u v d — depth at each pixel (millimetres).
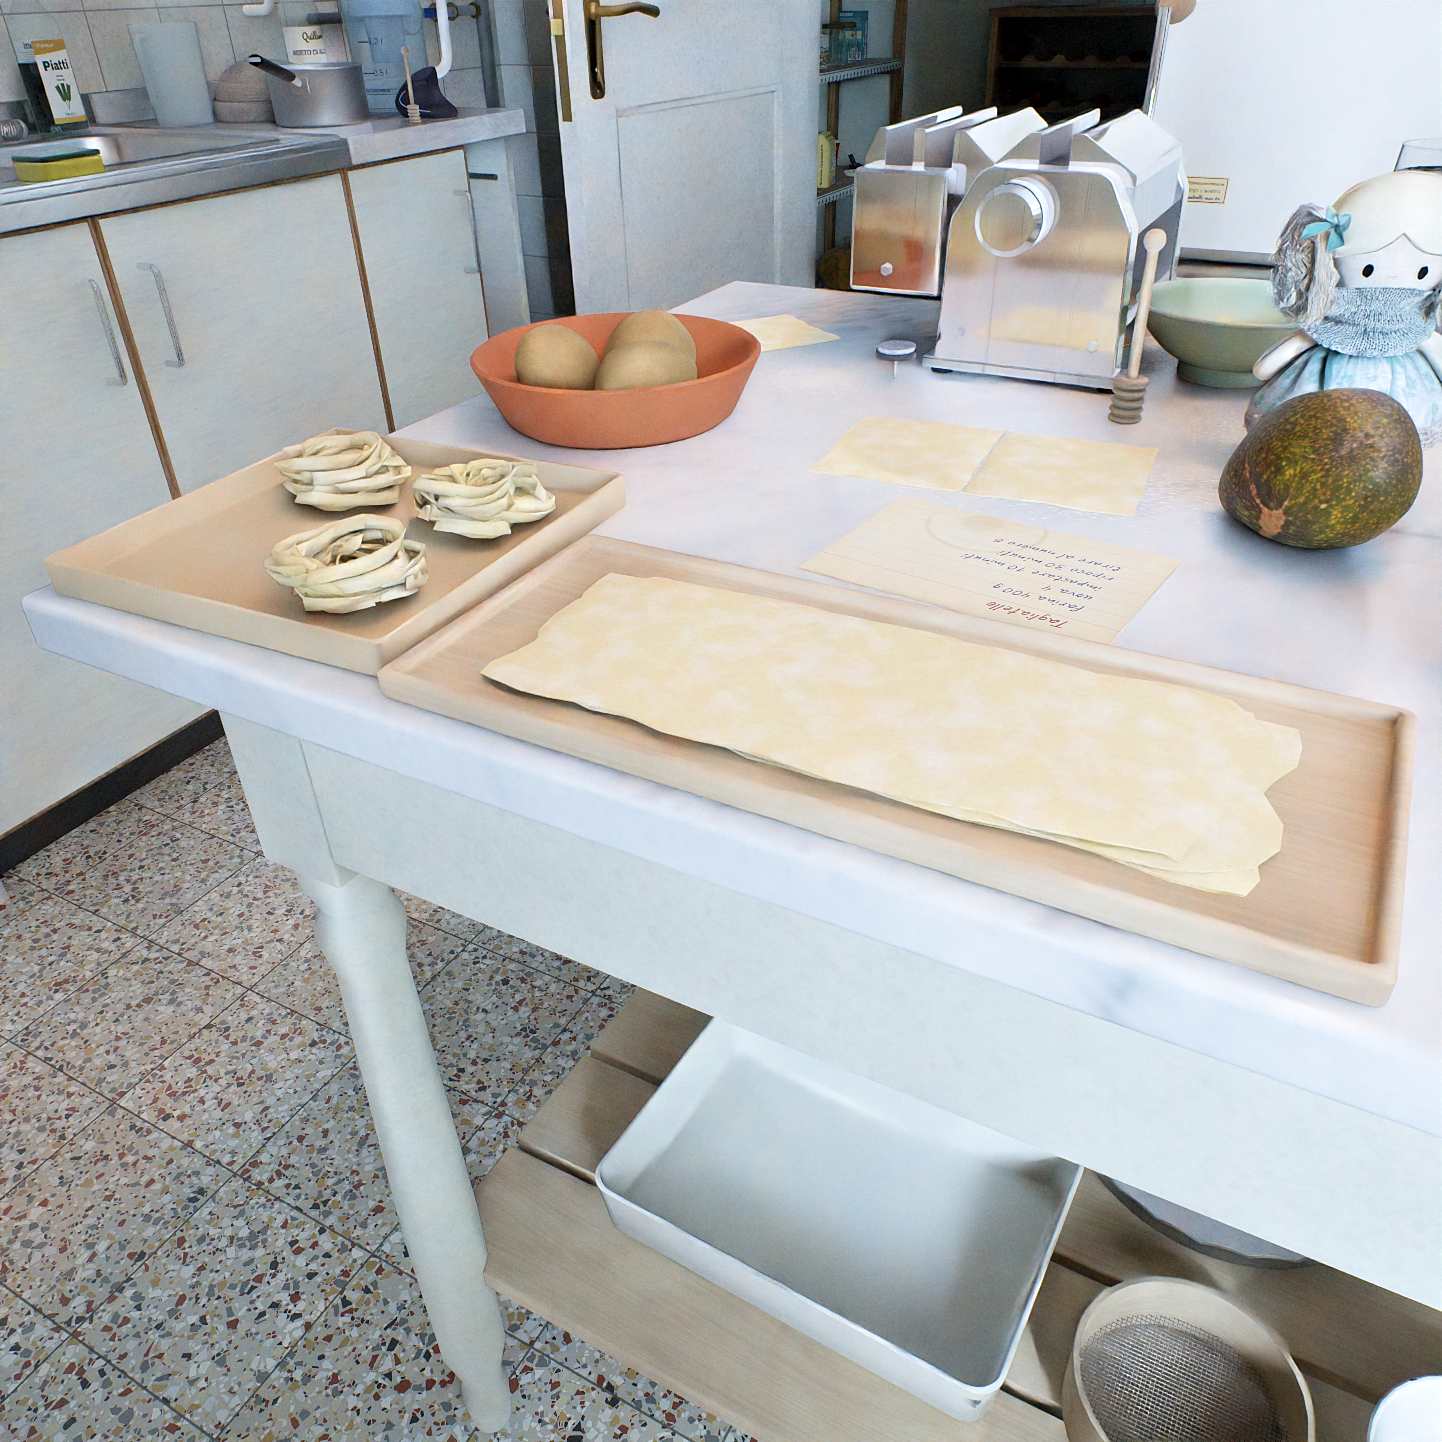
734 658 450
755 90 2362
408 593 505
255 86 1968
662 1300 863
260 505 617
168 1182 1234
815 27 2576
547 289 3125
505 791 428
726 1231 905
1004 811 365
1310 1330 833
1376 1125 373
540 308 3167
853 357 837
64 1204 1214
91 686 1636
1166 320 732
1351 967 305
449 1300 876
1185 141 1630
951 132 782
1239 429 689
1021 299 746
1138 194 714
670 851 399
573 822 417
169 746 1873
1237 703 424
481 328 2166
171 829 1752
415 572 502
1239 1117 399
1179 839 351
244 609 482
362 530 526
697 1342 836
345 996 708
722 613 482
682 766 390
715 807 389
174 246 1579
